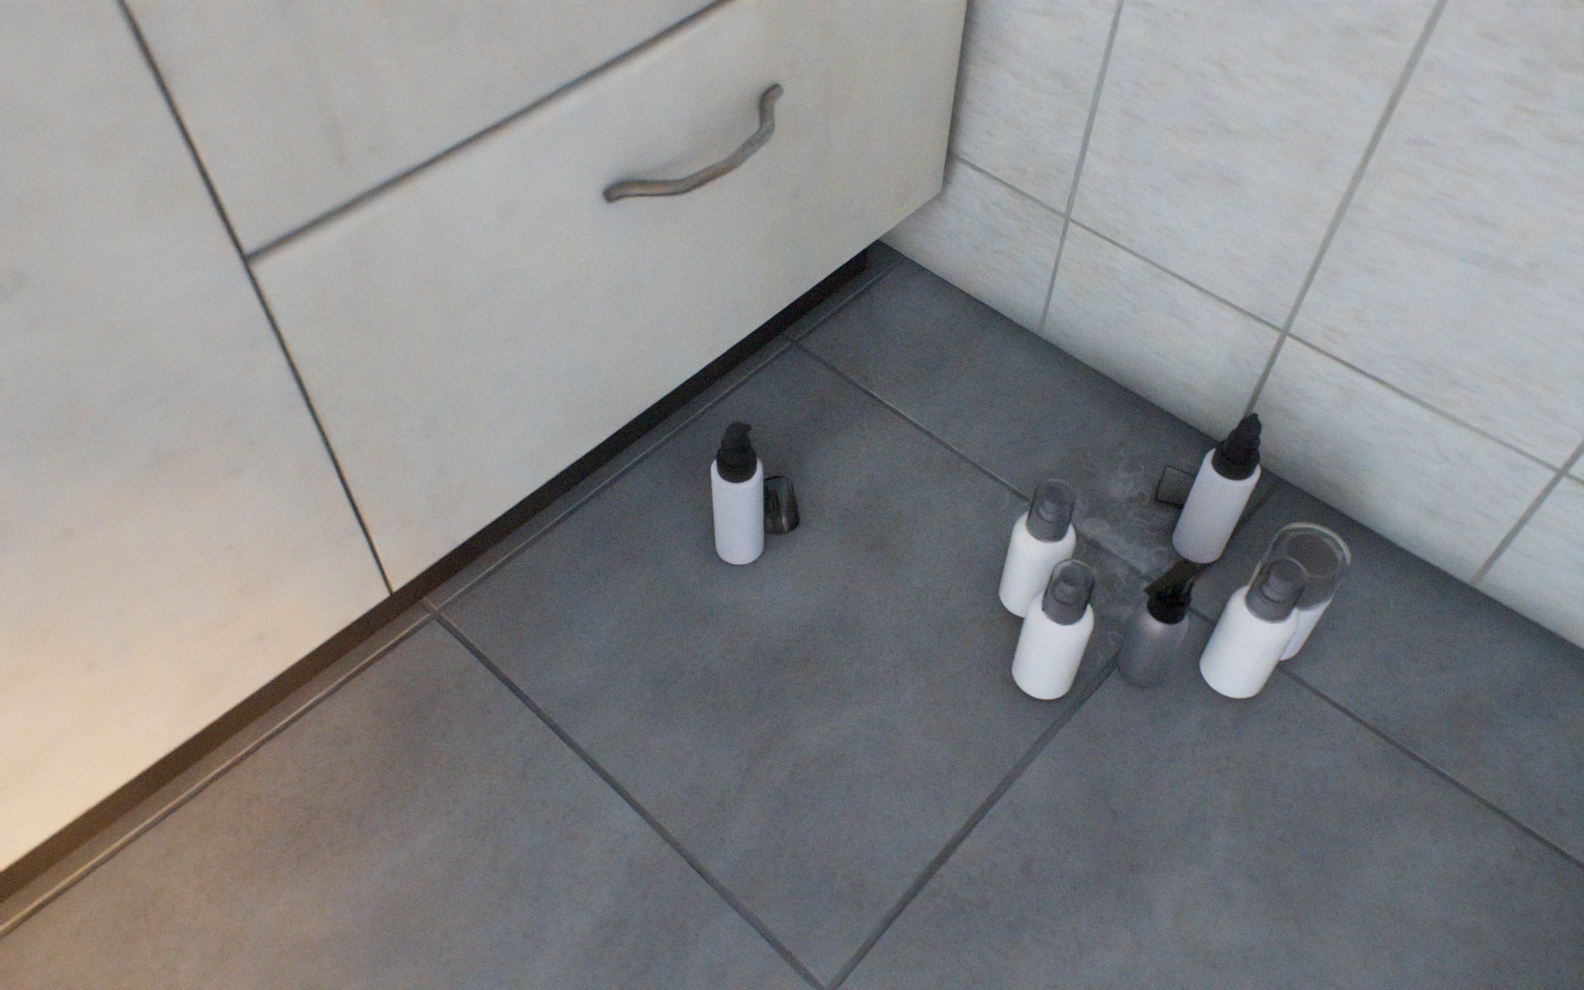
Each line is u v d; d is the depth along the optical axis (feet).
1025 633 3.008
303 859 2.884
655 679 3.168
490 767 3.018
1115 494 3.555
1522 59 2.579
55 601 2.185
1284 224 3.123
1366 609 3.331
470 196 2.351
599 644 3.230
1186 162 3.212
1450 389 3.082
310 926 2.794
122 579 2.258
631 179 2.658
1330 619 3.310
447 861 2.879
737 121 2.821
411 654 3.207
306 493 2.459
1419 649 3.260
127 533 2.210
